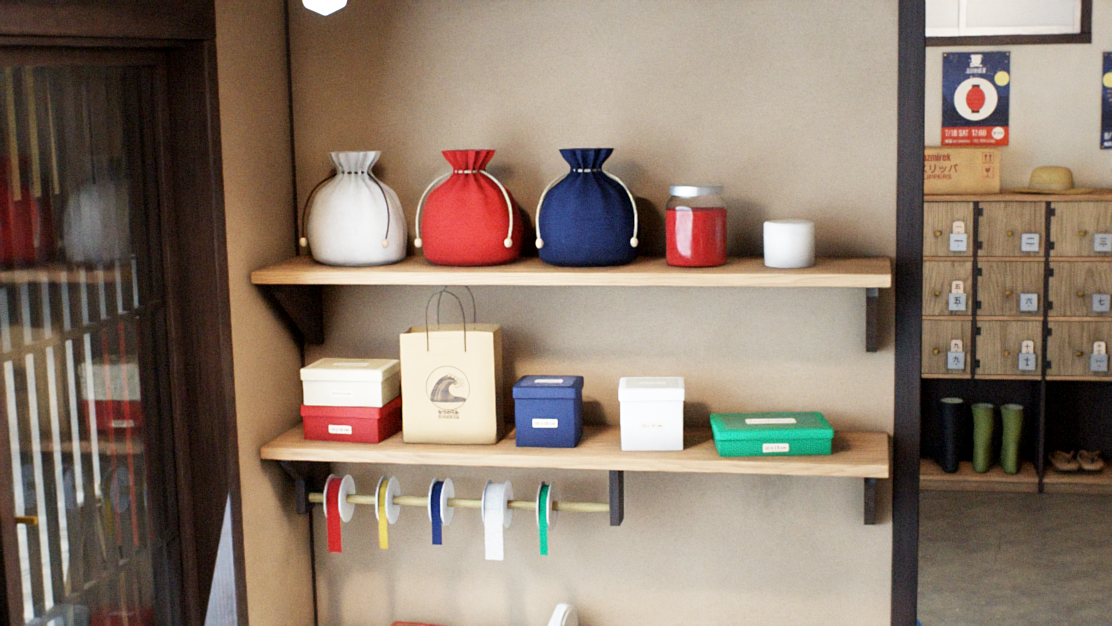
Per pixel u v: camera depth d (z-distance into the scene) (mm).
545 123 2660
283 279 2553
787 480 2674
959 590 5414
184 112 2411
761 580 2712
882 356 2606
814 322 2621
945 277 6527
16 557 1921
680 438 2522
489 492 2647
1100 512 6296
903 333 2589
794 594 2703
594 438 2622
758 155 2595
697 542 2724
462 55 2670
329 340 2804
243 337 2556
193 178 2426
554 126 2658
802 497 2673
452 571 2827
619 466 2487
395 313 2770
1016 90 6694
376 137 2725
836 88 2552
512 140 2677
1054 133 6690
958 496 6587
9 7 1836
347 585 2875
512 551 2797
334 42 2713
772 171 2595
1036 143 6712
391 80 2703
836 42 2540
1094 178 6686
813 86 2559
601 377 2712
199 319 2462
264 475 2650
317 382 2630
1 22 1819
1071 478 6568
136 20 2158
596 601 2780
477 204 2532
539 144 2668
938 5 6773
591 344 2706
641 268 2488
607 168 2651
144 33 2182
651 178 2638
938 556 5794
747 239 2621
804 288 2615
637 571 2755
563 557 2779
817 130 2569
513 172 2685
